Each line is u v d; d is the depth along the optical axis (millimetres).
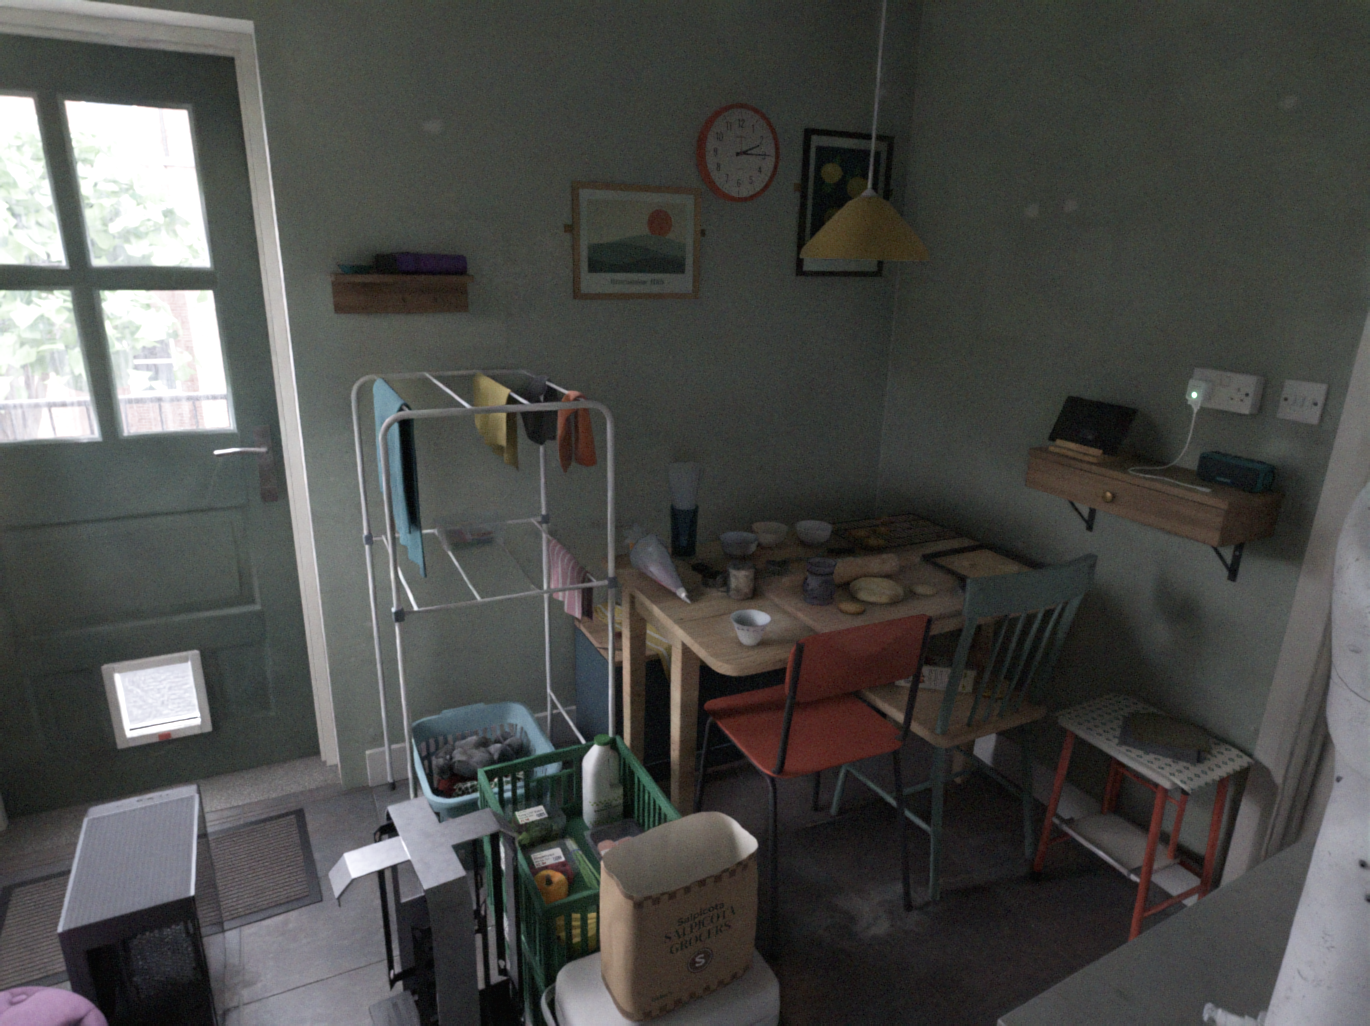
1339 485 1777
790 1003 1893
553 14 2228
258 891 2170
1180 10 1975
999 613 1957
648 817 2046
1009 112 2441
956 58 2594
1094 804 2432
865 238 1949
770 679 2756
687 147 2486
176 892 1586
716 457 2827
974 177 2584
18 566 2246
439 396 2377
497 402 2111
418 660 2570
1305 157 1779
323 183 2108
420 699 2609
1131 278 2161
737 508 2921
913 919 2139
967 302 2667
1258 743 1990
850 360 2953
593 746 2089
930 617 1937
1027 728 2284
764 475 2931
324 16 2012
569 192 2375
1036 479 2254
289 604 2570
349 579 2411
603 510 2700
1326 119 1737
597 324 2518
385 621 2491
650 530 2795
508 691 2734
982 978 1970
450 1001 1506
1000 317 2556
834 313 2869
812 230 2733
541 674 2769
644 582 2231
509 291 2380
